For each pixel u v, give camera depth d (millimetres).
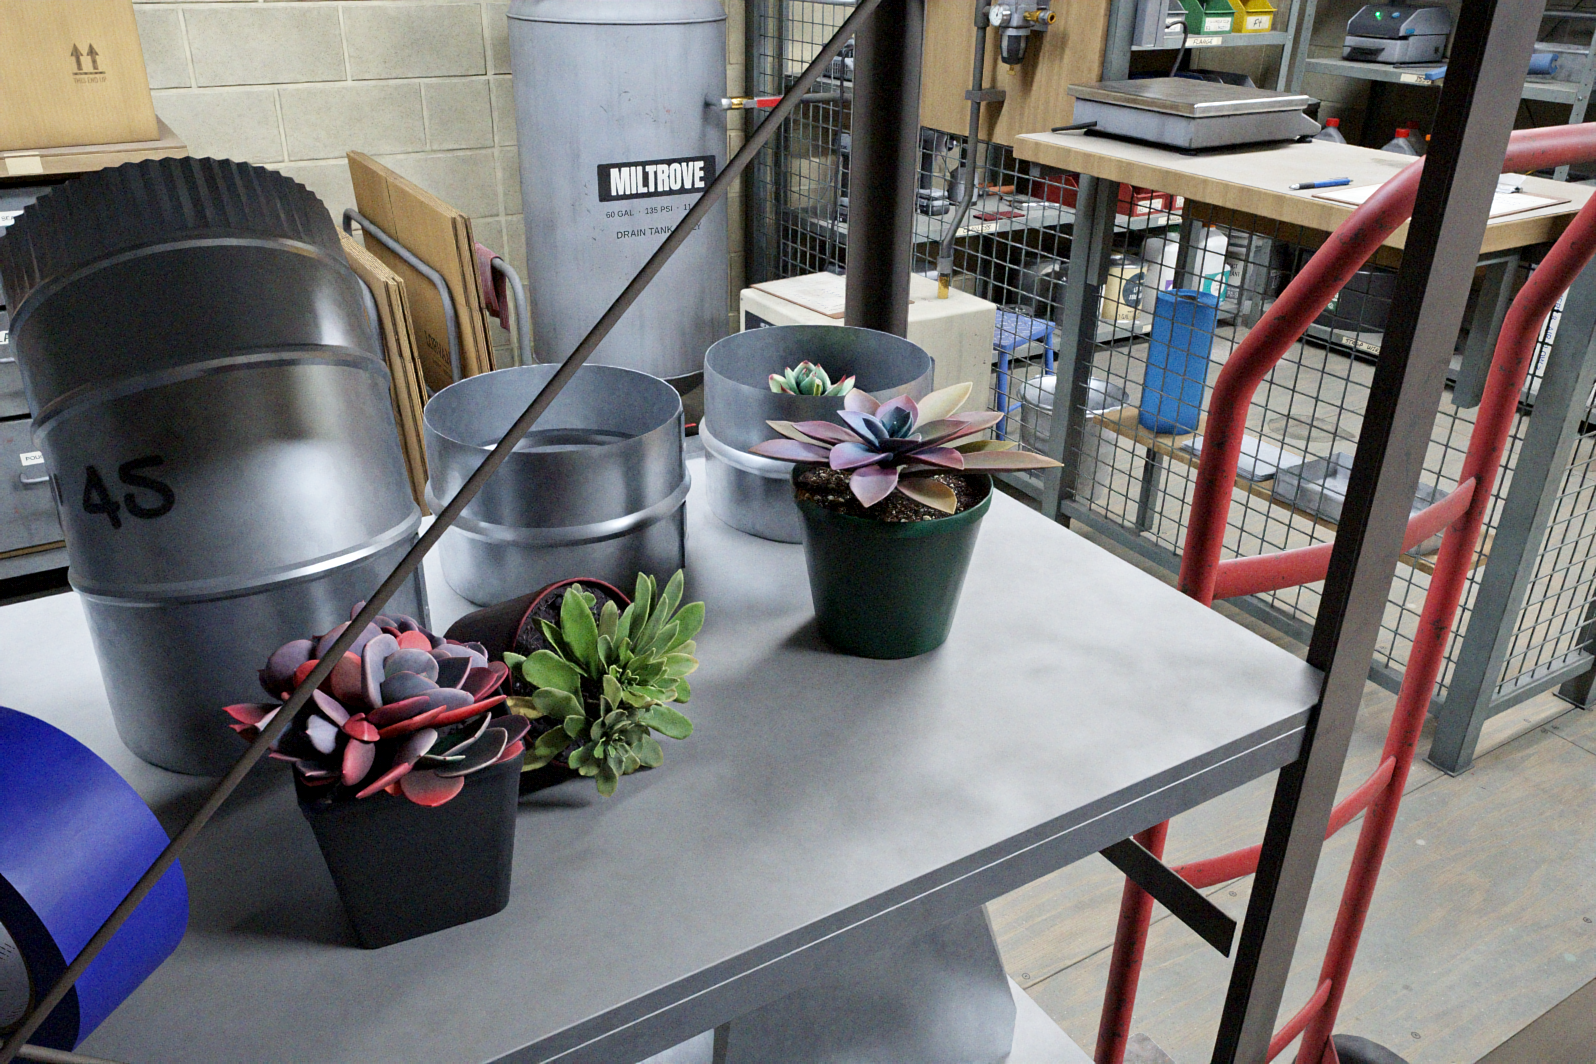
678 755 584
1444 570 1054
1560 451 1834
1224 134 2149
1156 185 2062
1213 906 770
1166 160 2100
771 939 480
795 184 3786
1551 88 3389
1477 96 498
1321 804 671
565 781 565
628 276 2934
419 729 443
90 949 328
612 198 2811
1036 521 820
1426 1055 1569
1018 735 603
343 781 410
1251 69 4611
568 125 2794
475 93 3188
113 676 558
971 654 669
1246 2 4036
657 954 471
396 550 578
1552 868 1887
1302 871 691
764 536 789
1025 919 1771
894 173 889
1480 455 1005
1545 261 921
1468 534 1033
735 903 497
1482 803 2026
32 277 533
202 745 556
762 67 3523
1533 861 1901
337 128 3049
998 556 774
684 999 467
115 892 394
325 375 547
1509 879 1864
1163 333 2537
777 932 483
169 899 415
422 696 428
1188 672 657
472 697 447
